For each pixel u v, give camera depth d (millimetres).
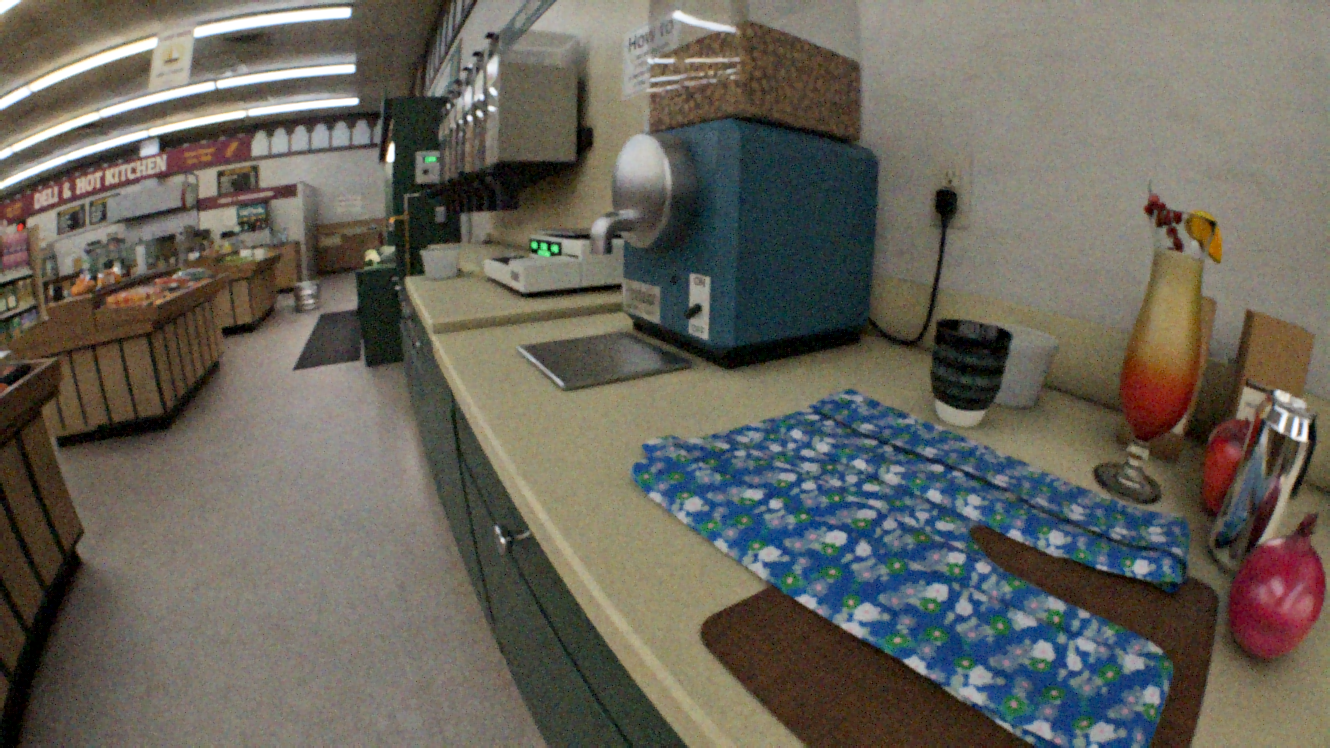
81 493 1236
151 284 2398
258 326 4771
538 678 618
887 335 753
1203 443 351
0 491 442
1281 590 88
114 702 494
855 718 162
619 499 337
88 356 1599
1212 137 300
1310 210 191
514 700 998
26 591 436
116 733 413
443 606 1286
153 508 1366
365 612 1199
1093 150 456
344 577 1324
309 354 3691
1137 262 435
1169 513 230
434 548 1546
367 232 9822
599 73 1436
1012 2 484
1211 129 298
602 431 442
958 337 417
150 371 1915
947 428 444
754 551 270
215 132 7394
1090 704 124
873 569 241
